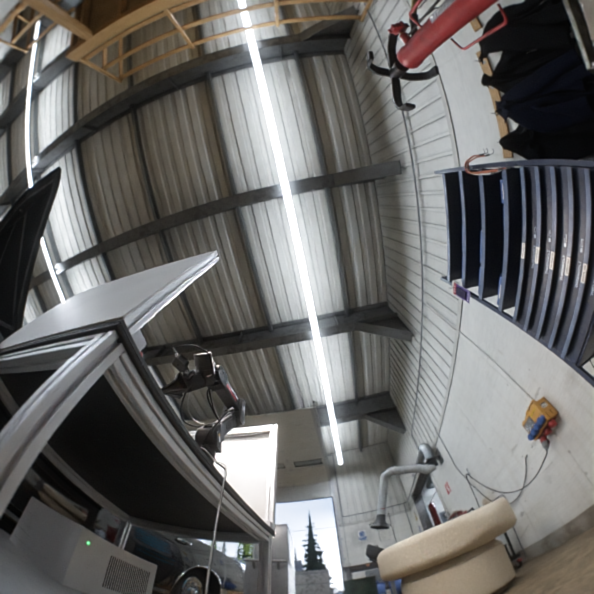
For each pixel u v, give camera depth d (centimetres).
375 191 417.1
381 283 489.7
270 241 452.9
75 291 475.0
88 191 385.6
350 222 440.2
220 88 334.6
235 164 393.2
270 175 405.6
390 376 579.3
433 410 341.1
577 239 52.0
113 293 68.7
